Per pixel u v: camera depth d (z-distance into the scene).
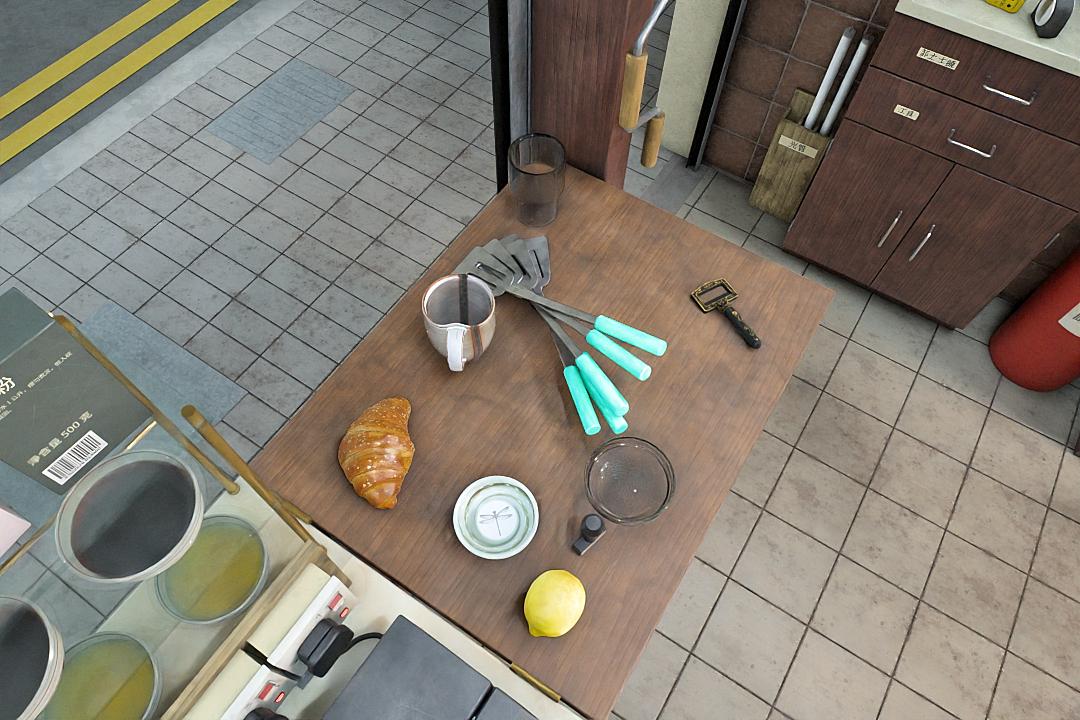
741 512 1.759
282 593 0.636
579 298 0.980
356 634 0.756
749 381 0.918
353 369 0.918
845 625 1.628
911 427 1.884
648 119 1.017
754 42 1.936
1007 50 1.372
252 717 0.606
